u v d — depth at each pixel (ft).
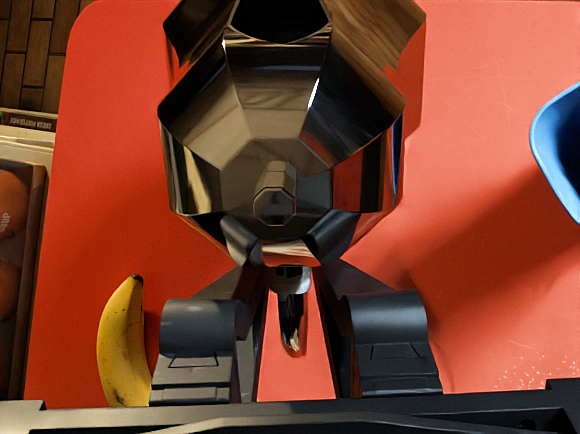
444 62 1.271
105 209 1.726
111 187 1.715
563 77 1.162
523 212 1.198
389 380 0.490
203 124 0.496
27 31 6.137
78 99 1.778
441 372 1.276
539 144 0.906
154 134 1.641
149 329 1.650
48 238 1.838
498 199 1.221
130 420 0.465
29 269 2.177
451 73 1.264
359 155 0.494
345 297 0.548
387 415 0.404
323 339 1.405
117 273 1.705
